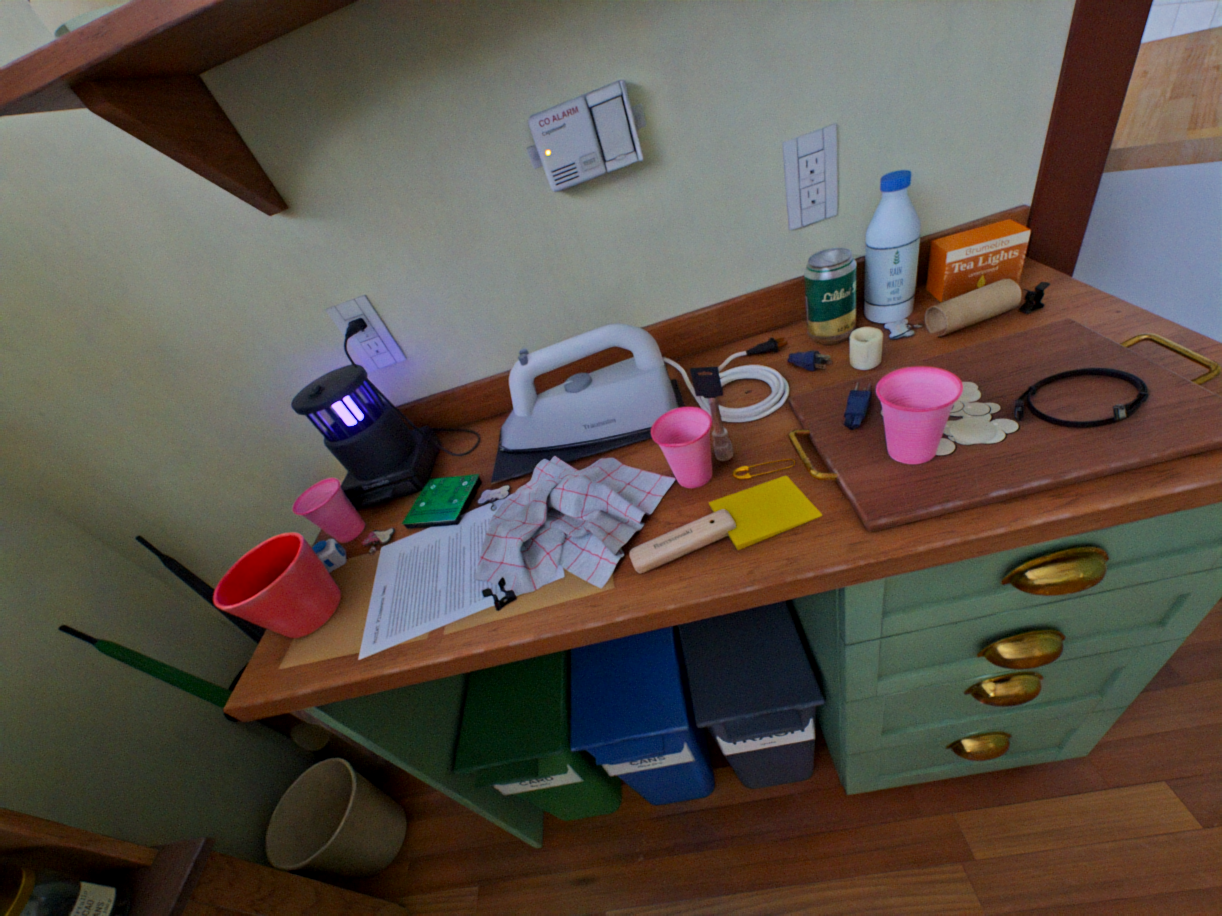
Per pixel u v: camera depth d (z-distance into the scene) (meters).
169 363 0.795
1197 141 0.784
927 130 0.651
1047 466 0.453
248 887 0.806
